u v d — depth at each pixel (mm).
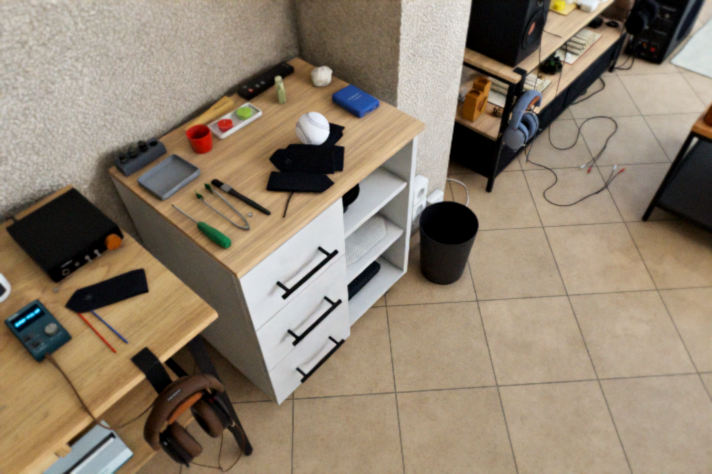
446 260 1793
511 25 1738
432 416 1622
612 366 1712
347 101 1374
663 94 2580
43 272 1055
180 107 1369
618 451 1548
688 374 1690
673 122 2450
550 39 1936
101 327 976
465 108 2068
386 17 1287
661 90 2600
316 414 1633
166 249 1338
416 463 1538
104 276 1047
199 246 1129
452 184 2231
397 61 1347
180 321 980
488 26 1799
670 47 2673
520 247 2018
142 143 1250
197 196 1194
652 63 2741
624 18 2546
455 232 1927
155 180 1234
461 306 1862
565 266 1959
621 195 2174
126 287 1019
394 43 1319
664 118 2469
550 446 1560
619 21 2565
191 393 968
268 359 1355
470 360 1734
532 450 1554
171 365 1561
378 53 1375
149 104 1297
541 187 2210
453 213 1873
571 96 2389
